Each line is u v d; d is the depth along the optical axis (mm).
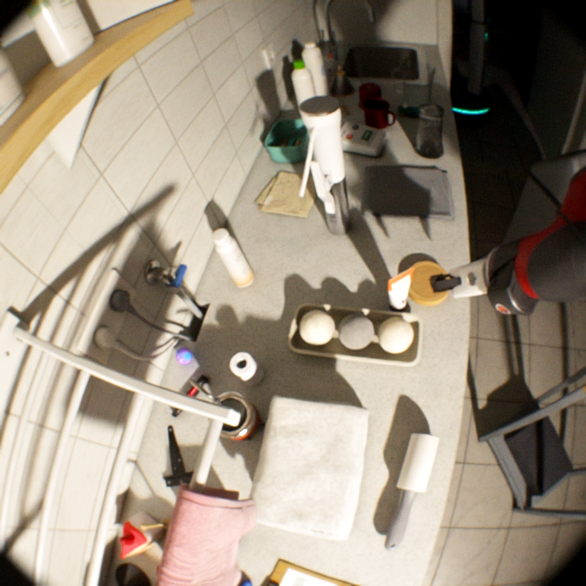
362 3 1277
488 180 1986
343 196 731
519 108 2364
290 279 799
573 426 1164
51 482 247
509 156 2070
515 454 1051
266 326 751
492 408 1335
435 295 689
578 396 566
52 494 243
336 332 710
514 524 1028
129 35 209
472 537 1058
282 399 553
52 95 164
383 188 874
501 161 2056
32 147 163
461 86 2196
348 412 520
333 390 654
